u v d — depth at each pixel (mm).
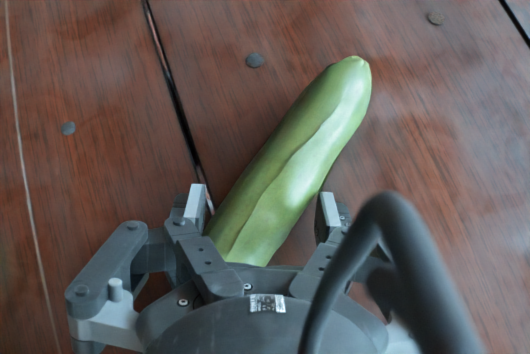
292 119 275
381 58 329
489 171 301
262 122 315
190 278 217
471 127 311
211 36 337
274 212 261
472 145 307
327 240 230
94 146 311
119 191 300
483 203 294
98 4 349
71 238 291
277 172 265
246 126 314
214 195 299
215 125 315
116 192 300
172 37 338
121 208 297
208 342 137
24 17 348
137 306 277
